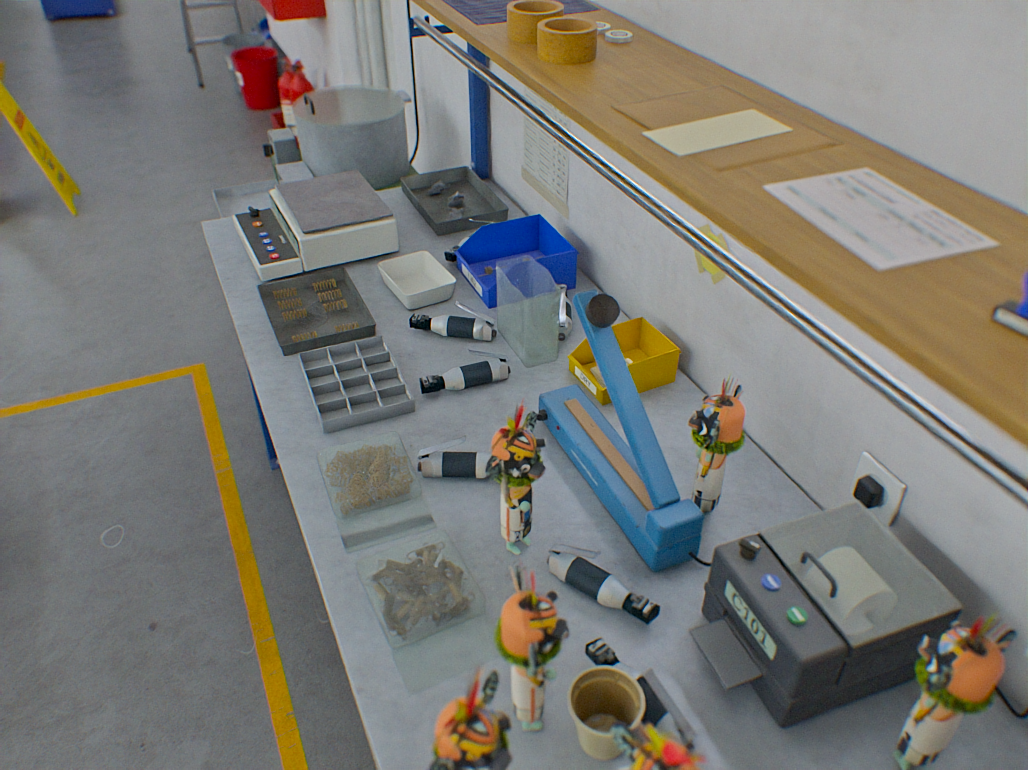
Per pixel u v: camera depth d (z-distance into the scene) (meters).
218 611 2.231
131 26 6.538
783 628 1.055
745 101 1.246
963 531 1.165
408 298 1.875
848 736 1.104
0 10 6.837
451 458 1.456
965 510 1.153
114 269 3.637
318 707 2.013
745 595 1.108
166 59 5.912
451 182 2.446
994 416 0.693
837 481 1.381
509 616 0.971
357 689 1.155
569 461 1.514
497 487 1.461
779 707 1.090
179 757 1.919
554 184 2.089
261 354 1.773
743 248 1.456
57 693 2.047
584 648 1.206
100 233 3.893
